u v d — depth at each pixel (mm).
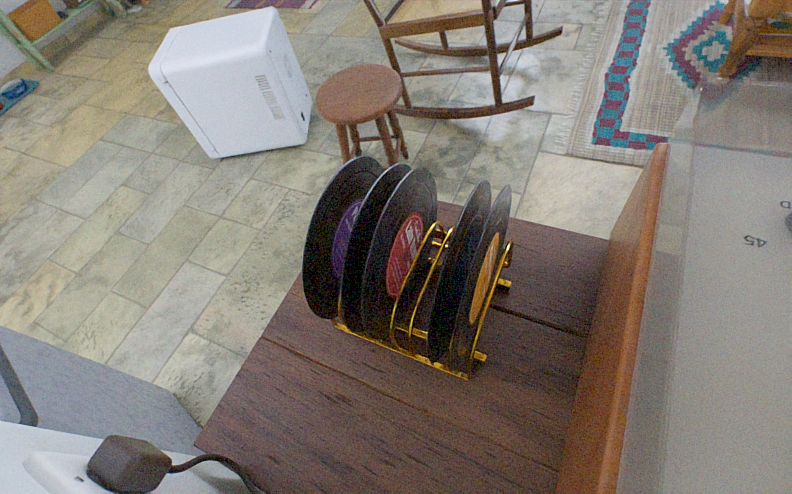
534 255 458
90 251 1726
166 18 3033
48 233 1853
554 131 1582
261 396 428
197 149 1995
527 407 371
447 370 393
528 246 466
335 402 409
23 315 1592
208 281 1502
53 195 2017
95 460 250
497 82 1478
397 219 338
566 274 437
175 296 1492
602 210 1336
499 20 2111
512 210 1409
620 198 1348
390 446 376
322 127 1892
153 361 1353
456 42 2075
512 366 395
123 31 3054
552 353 394
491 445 360
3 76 2832
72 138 2300
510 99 1741
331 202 347
